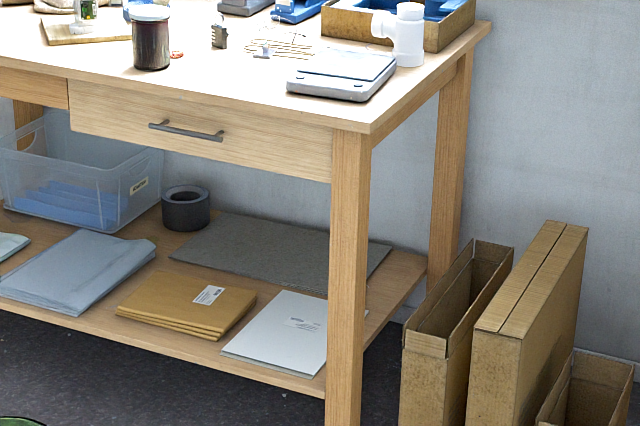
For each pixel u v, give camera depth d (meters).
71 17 2.773
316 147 2.362
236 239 3.201
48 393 2.976
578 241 2.759
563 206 2.978
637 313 3.005
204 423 2.876
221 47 2.623
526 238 3.055
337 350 2.520
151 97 2.484
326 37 2.719
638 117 2.810
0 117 3.649
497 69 2.912
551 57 2.843
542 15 2.813
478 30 2.792
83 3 2.626
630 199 2.897
